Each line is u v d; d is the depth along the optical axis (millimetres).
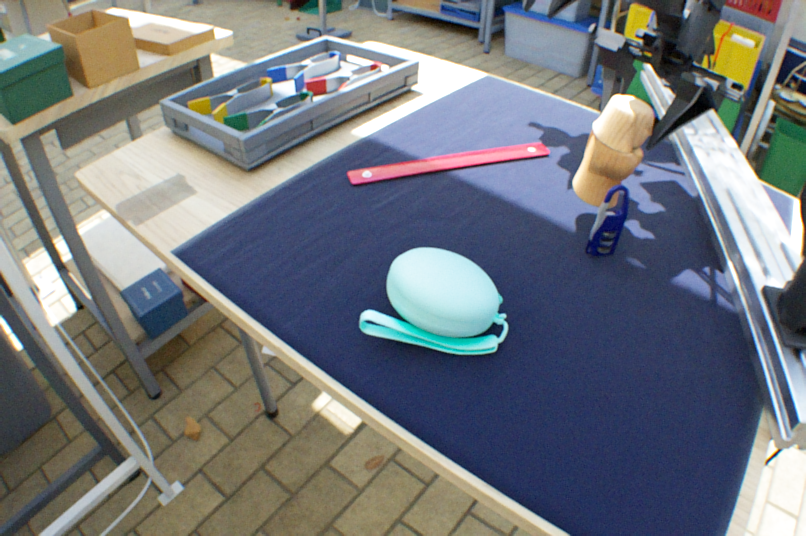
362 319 373
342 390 362
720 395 364
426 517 966
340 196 532
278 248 469
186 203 519
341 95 616
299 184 546
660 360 390
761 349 379
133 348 1003
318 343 390
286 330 398
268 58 712
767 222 489
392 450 1075
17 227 1580
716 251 494
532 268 464
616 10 1994
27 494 896
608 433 341
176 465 1005
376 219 506
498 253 477
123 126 2149
